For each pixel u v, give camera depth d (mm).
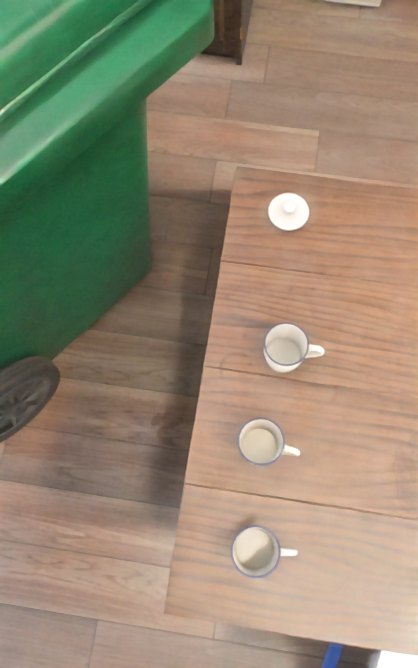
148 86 817
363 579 831
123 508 1578
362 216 984
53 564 1542
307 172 1845
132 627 1498
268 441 881
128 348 1698
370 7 2014
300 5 2021
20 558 1547
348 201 992
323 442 884
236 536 786
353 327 932
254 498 863
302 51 1969
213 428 892
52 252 1176
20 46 705
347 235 975
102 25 769
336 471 872
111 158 1074
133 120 1033
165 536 1557
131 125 1041
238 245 973
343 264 961
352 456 877
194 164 1858
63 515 1575
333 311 939
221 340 929
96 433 1633
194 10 799
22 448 1625
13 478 1603
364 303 942
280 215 973
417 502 858
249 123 1896
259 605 824
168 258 1772
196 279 1753
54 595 1521
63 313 1473
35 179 777
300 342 895
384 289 948
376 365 914
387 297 944
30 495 1591
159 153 1871
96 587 1525
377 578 831
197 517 857
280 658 1475
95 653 1483
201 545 846
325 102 1914
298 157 1860
